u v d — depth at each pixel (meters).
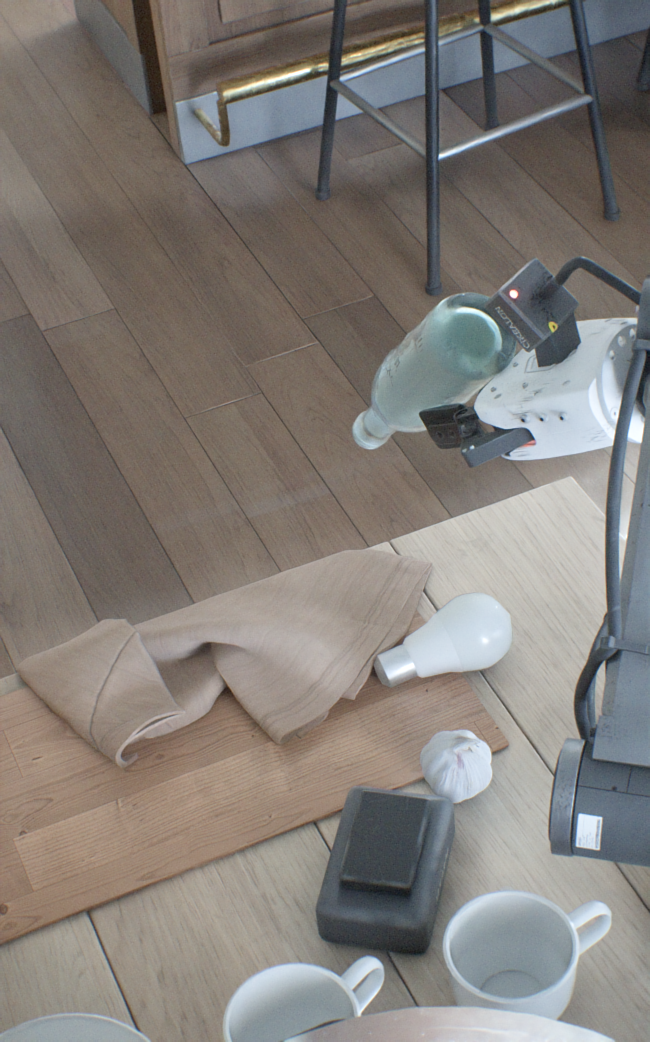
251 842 1.303
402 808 1.255
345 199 3.362
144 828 1.320
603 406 1.154
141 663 1.405
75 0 3.911
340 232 3.285
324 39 3.453
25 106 3.705
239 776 1.348
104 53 3.823
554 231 3.234
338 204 3.351
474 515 1.536
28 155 3.565
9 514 2.804
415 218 3.299
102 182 3.472
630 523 1.010
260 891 1.276
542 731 1.360
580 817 0.951
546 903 1.170
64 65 3.816
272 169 3.456
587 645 1.419
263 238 3.291
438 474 2.791
